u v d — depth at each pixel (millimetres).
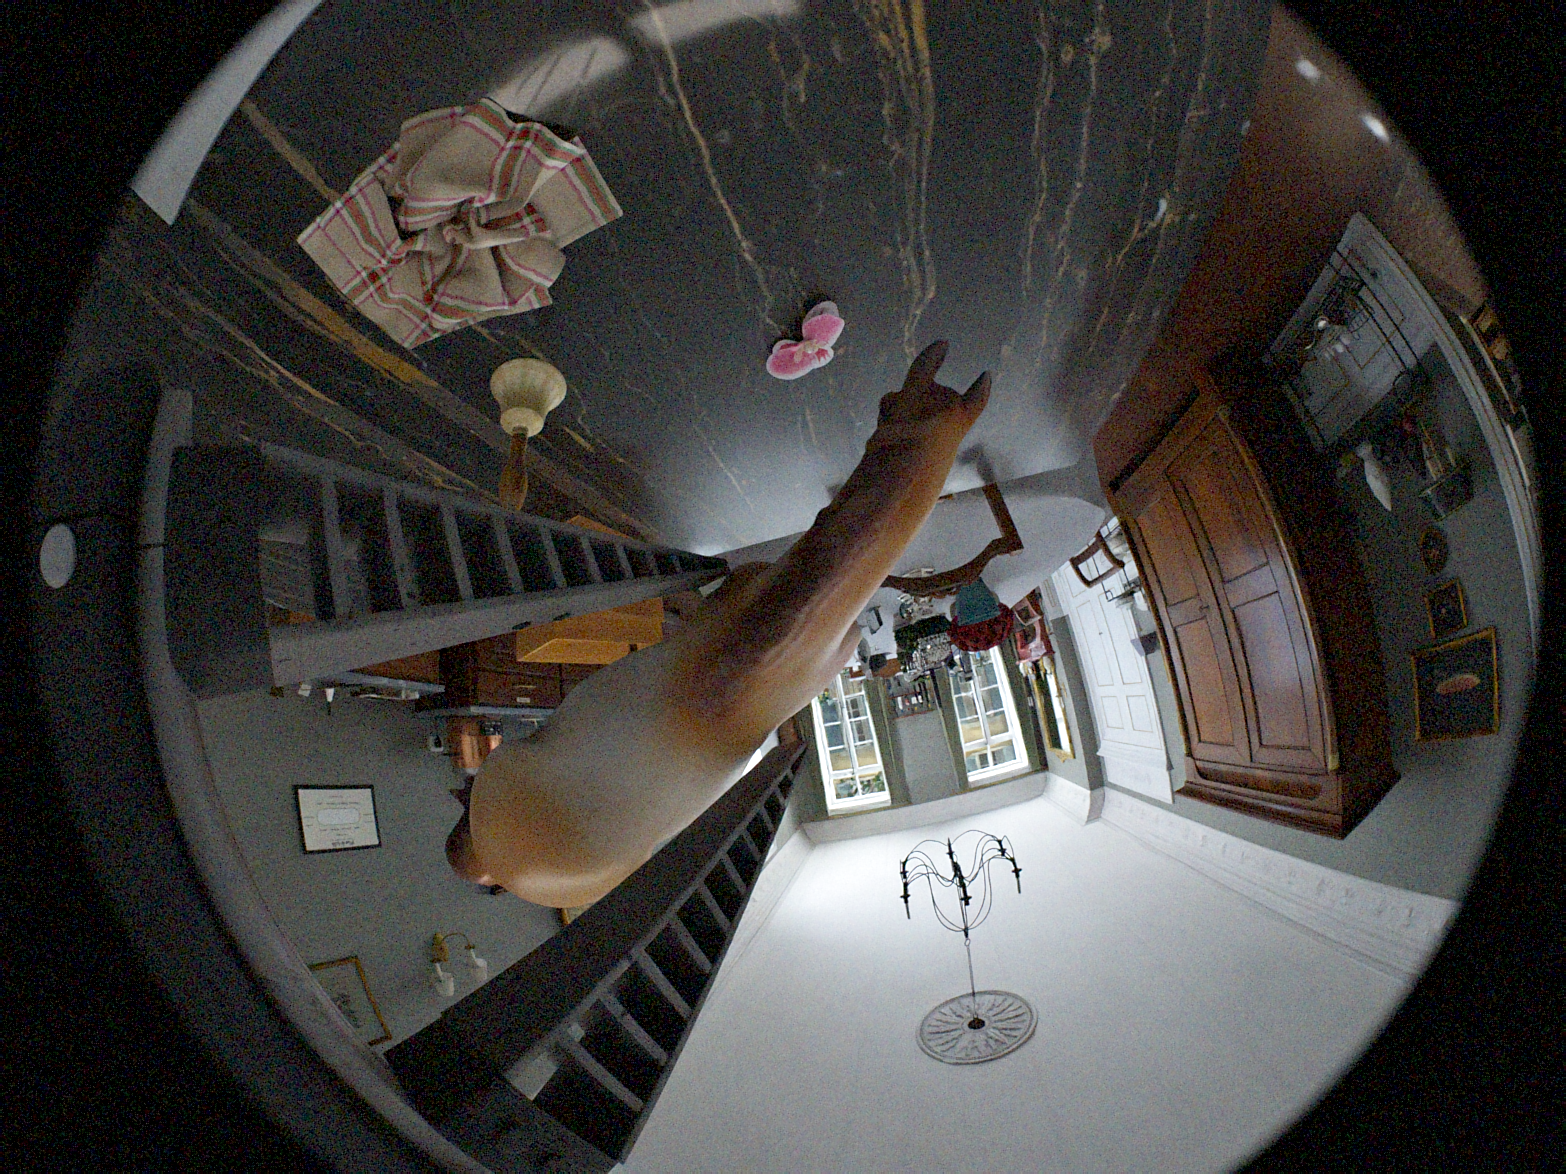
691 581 102
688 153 216
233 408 217
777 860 5808
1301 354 993
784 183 252
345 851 1017
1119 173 219
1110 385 539
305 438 316
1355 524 981
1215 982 993
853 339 426
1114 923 2257
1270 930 1027
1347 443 958
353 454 376
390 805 1349
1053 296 377
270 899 557
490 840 82
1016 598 2454
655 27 121
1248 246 775
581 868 80
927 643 1330
